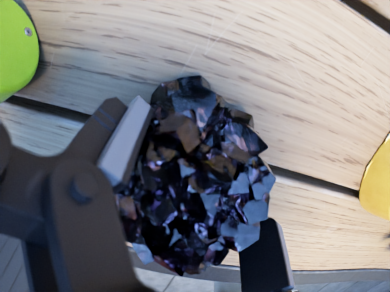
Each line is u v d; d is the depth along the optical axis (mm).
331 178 118
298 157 111
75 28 80
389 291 2081
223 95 96
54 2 73
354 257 170
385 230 150
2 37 59
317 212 132
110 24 80
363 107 94
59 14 76
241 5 76
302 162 113
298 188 121
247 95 95
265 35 81
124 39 84
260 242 100
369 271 193
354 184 121
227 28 81
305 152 109
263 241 99
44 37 81
